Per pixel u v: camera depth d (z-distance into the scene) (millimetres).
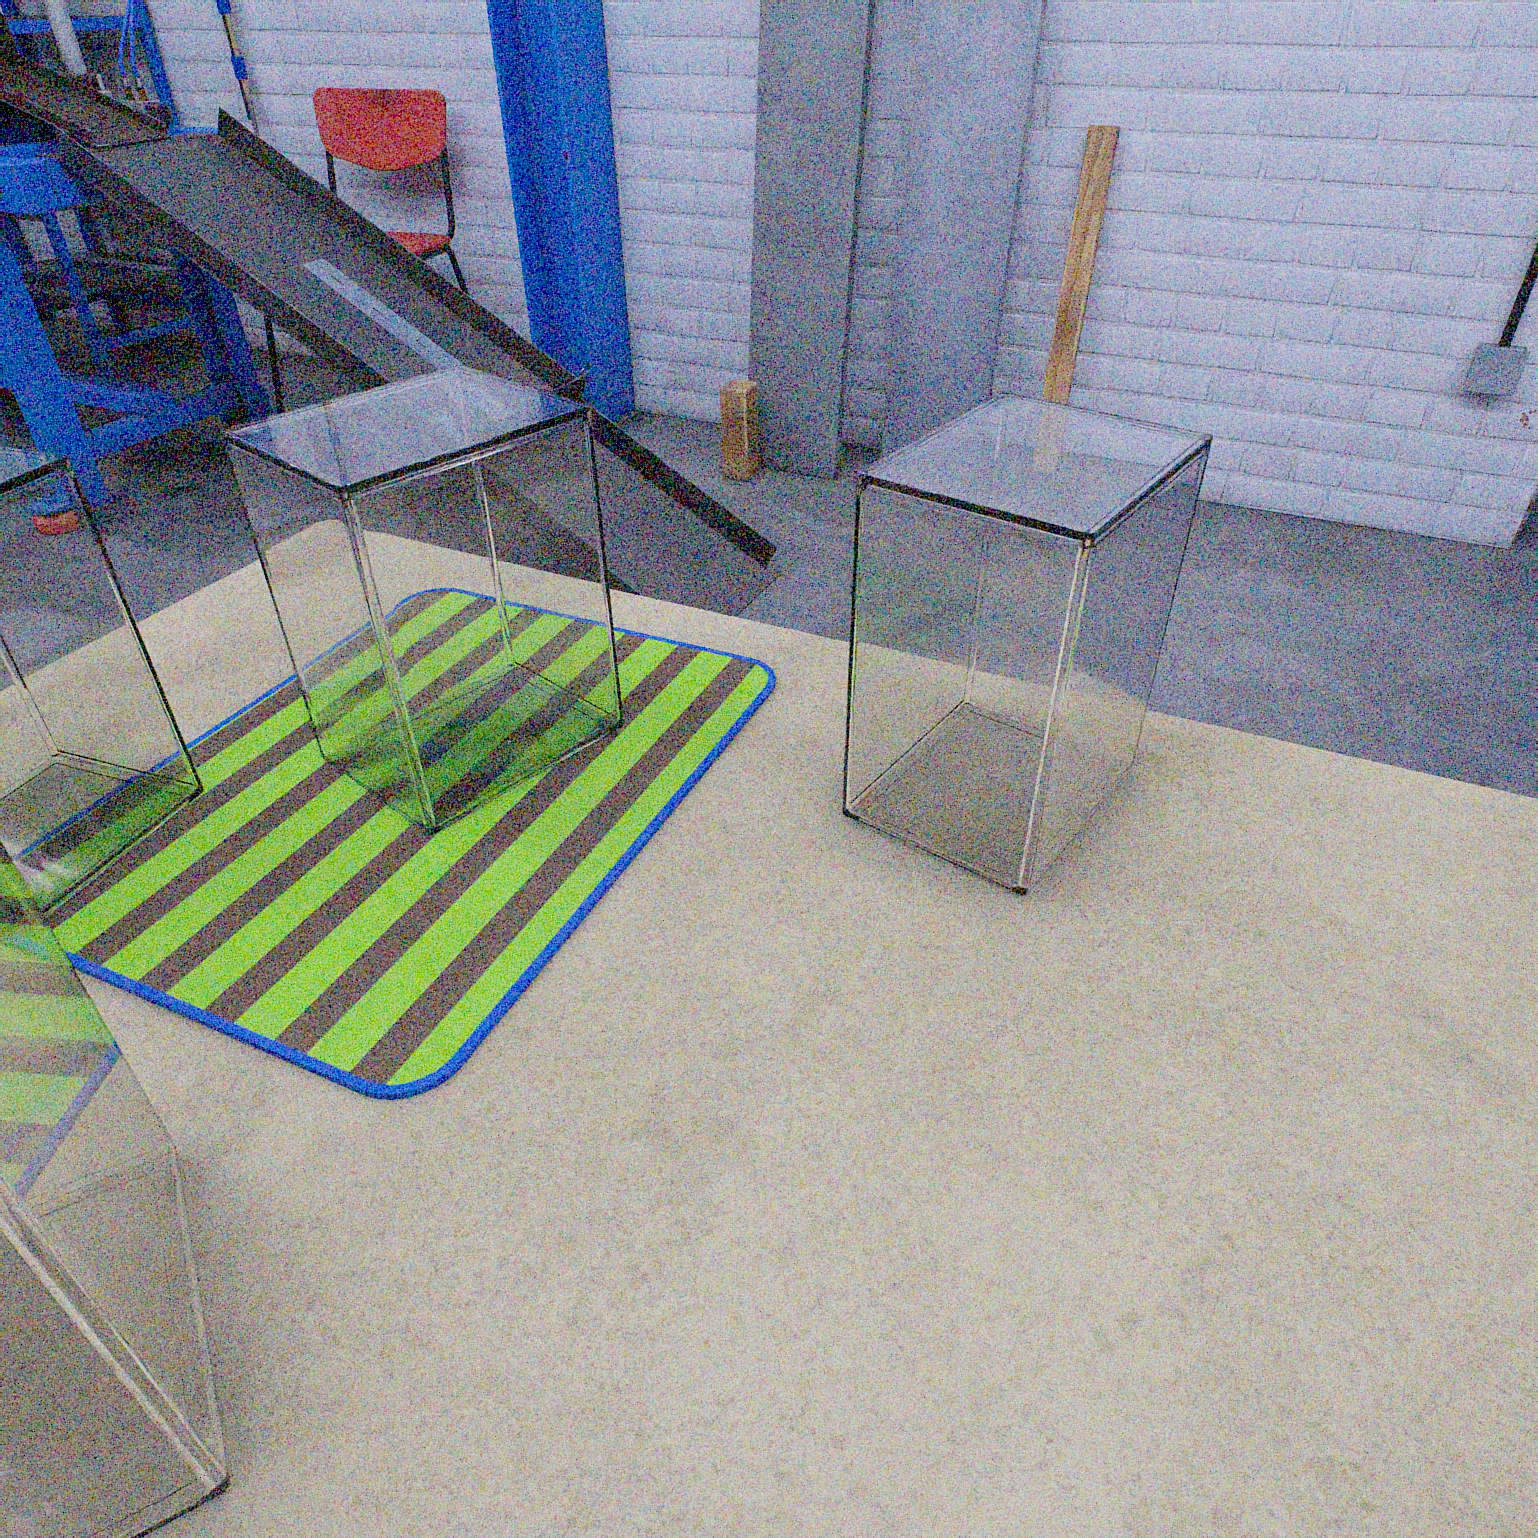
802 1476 297
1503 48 1946
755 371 2689
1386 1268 343
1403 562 2327
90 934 464
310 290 2122
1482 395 2244
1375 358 2292
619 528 2164
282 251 2158
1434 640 2059
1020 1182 369
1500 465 2295
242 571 752
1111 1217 358
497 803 534
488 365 2228
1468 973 443
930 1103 394
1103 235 2389
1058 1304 335
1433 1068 405
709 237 2791
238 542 2467
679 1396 314
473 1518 290
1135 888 485
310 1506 293
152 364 3605
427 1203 364
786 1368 320
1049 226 2427
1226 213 2265
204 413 2690
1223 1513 289
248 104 3141
